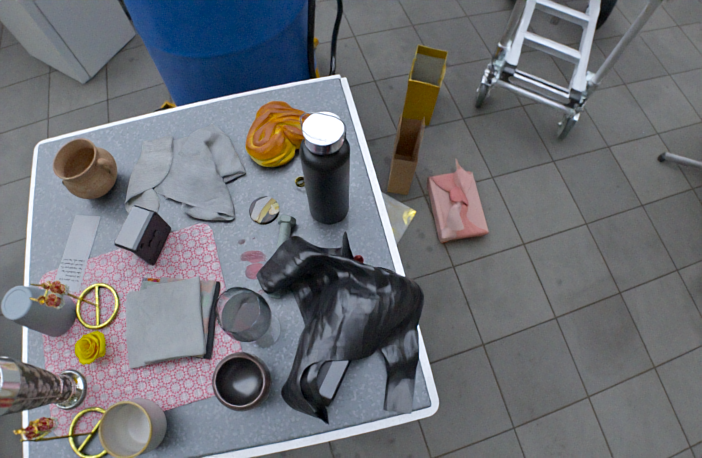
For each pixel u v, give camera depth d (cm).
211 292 71.2
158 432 59.0
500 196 161.0
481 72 183.7
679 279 148.8
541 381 136.1
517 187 162.5
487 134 171.3
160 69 116.3
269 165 79.4
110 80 182.6
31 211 79.5
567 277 149.3
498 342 141.1
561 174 164.9
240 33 99.0
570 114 153.6
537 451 128.0
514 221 157.3
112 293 71.8
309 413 60.0
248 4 93.1
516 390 135.2
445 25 194.4
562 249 153.2
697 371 136.2
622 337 141.1
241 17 95.2
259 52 107.2
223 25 95.2
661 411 131.6
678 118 176.8
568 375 136.7
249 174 81.1
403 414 66.6
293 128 79.2
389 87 179.7
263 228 77.1
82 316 70.7
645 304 145.4
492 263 151.3
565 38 193.2
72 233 76.6
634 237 155.1
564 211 158.9
